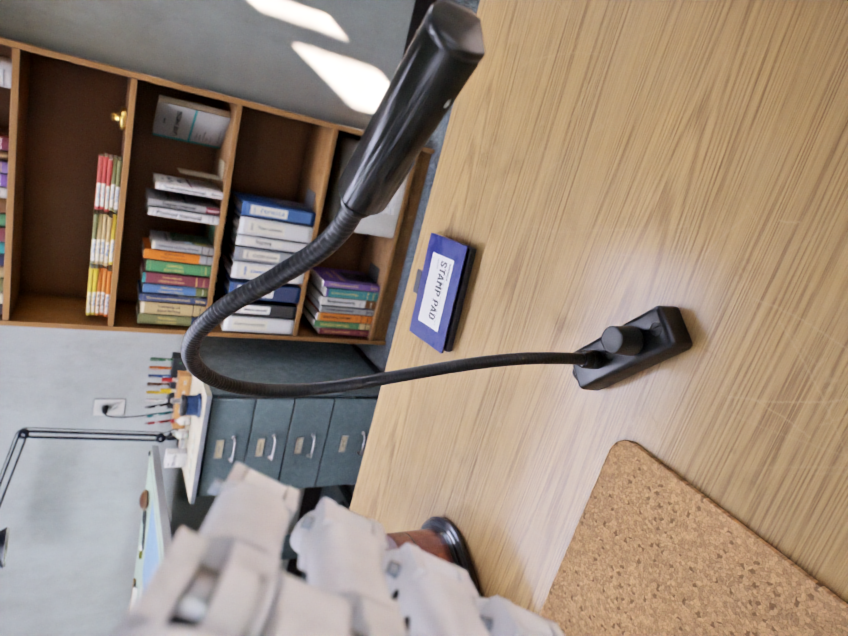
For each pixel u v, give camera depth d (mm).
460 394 601
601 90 461
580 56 484
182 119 2073
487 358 380
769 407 332
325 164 2261
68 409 2462
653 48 421
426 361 664
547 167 510
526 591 495
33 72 1965
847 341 301
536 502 492
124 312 2263
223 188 2129
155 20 2080
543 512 484
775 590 319
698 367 372
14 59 1707
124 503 2745
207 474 2209
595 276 453
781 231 334
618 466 416
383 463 738
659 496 385
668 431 388
